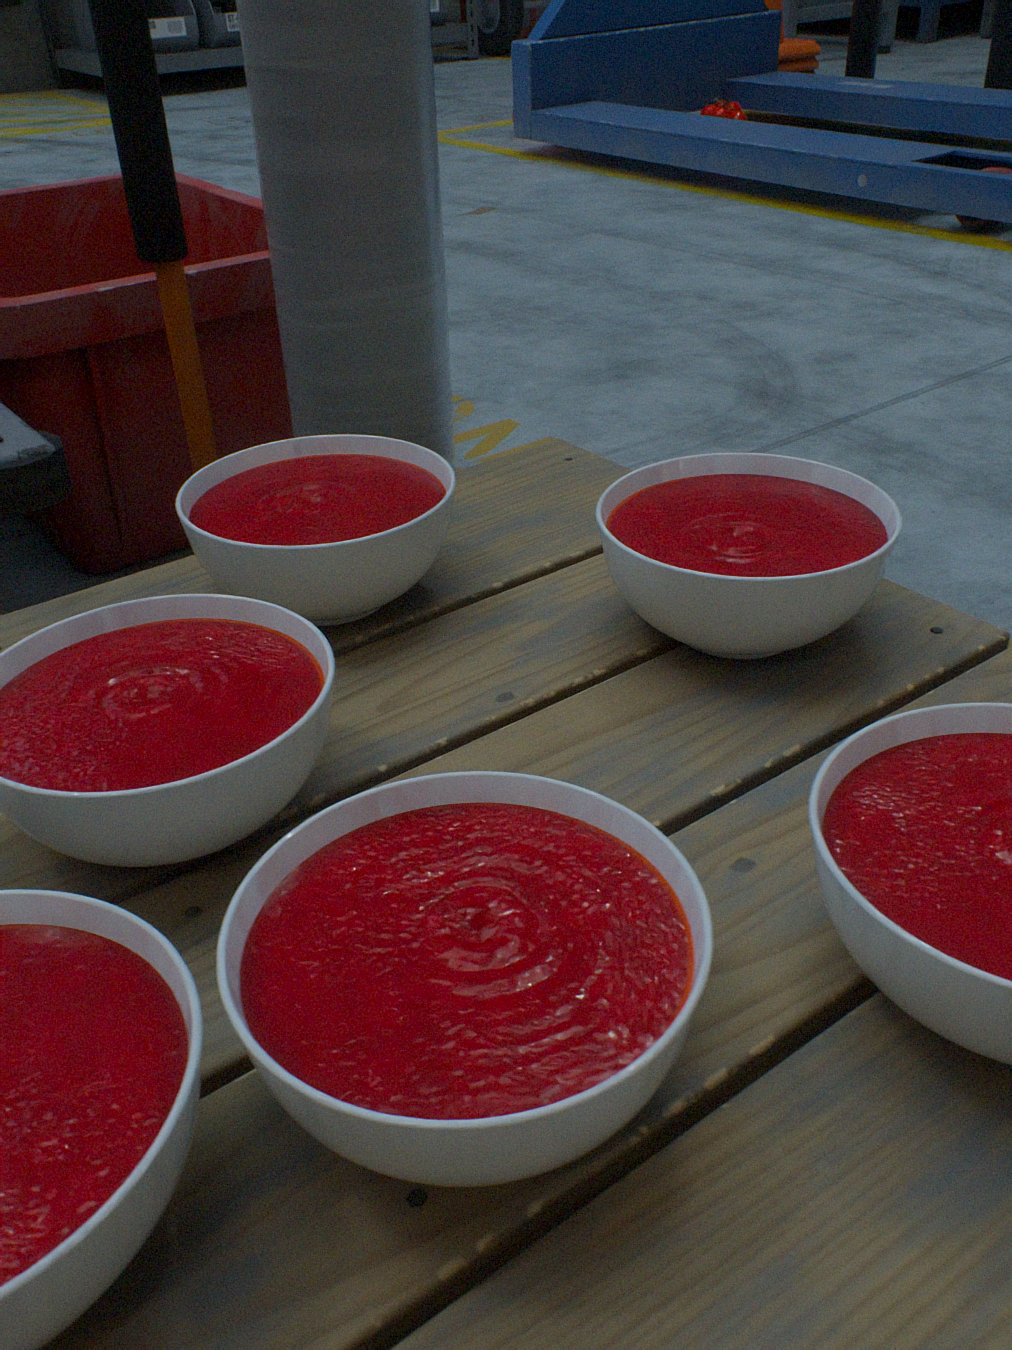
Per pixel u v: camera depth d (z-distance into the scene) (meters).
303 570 0.564
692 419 1.184
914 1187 0.344
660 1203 0.342
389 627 0.623
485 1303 0.320
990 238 1.719
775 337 1.389
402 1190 0.349
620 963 0.344
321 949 0.354
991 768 0.414
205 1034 0.400
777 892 0.446
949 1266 0.324
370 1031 0.328
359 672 0.586
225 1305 0.323
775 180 1.944
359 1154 0.309
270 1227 0.341
